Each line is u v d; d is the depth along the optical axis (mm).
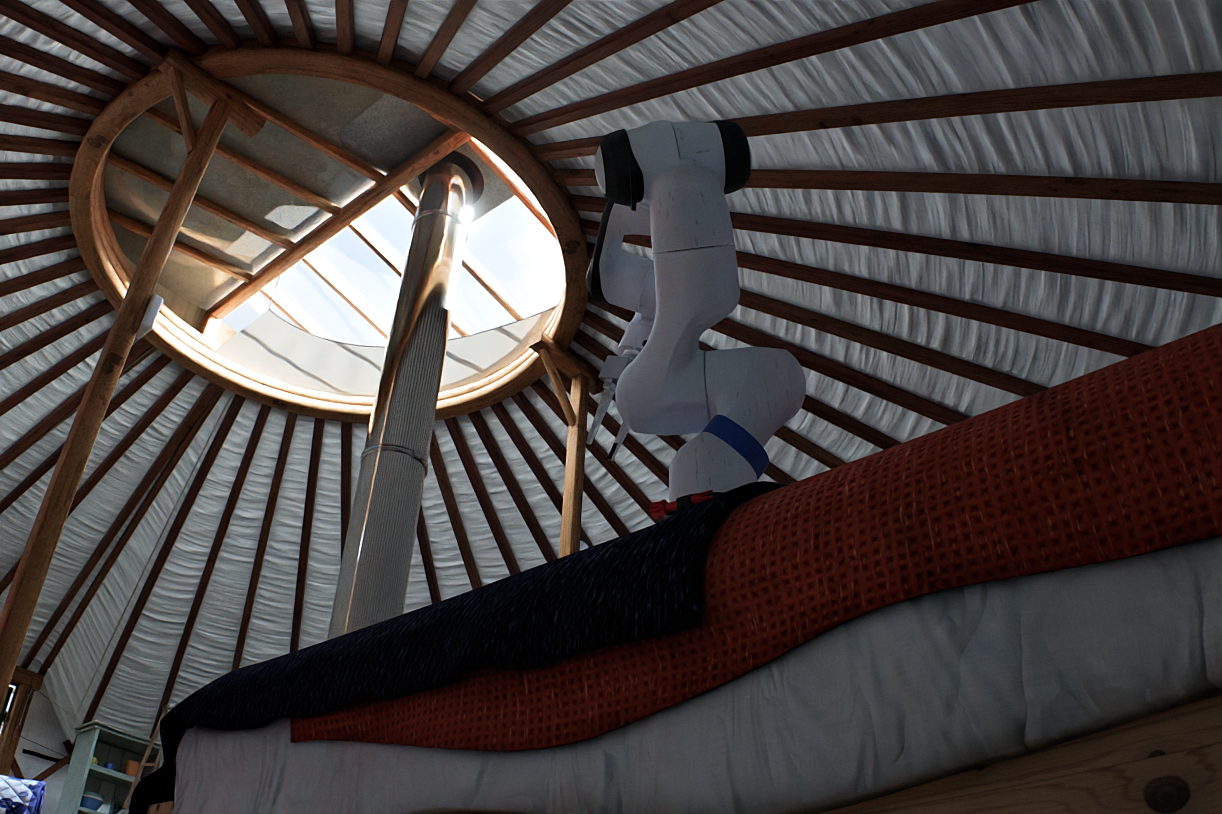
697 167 1296
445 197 3551
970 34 2140
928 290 3033
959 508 684
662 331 1320
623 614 819
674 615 785
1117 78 2079
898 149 2577
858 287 3112
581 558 935
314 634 5175
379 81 3004
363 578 2667
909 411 3514
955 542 676
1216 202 2196
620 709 809
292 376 4349
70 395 4153
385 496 2821
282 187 3690
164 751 1244
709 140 1350
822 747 678
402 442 2937
